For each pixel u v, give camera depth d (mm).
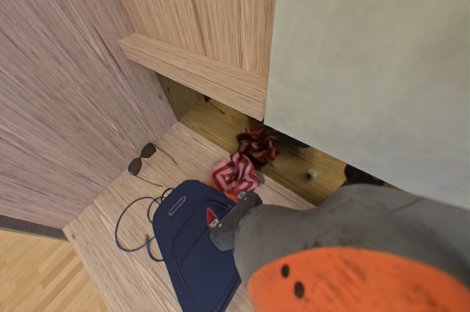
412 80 166
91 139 535
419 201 113
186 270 363
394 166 236
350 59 186
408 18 142
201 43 378
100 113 526
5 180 413
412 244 94
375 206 122
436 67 150
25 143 416
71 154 506
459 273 89
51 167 478
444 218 103
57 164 487
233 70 353
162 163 689
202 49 388
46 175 476
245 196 309
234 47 330
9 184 421
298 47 210
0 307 906
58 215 545
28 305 901
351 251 95
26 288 945
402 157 221
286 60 231
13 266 1014
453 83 151
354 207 125
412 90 171
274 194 578
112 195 627
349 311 78
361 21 160
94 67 467
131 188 637
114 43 483
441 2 127
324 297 87
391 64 168
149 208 584
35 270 992
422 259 87
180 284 367
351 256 93
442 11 129
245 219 210
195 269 359
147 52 432
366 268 86
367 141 236
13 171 418
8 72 352
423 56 151
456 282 80
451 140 178
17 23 337
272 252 133
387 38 157
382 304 74
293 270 108
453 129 171
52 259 1017
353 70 191
